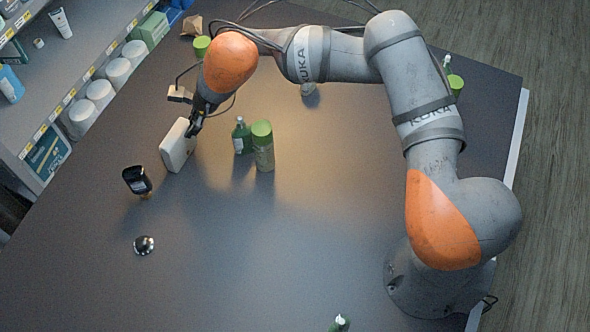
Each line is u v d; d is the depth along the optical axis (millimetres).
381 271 1206
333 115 1471
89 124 1617
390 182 1344
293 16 1717
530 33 2815
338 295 1175
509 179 1347
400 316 1143
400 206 1303
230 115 1476
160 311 1155
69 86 1429
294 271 1210
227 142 1423
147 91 1536
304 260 1225
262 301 1169
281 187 1340
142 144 1423
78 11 1627
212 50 1057
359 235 1260
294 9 1738
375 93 1517
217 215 1296
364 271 1207
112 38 1539
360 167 1371
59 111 1411
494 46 2744
